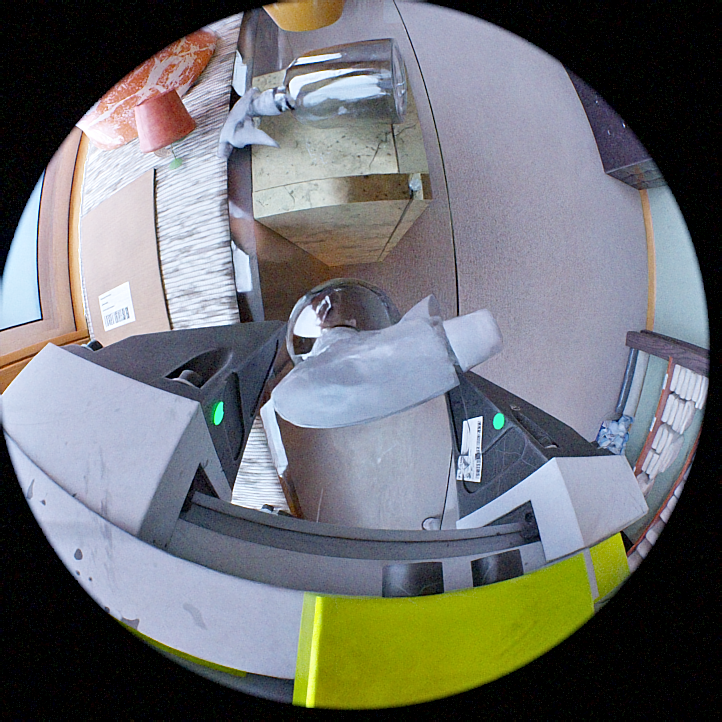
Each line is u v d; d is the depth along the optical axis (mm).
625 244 842
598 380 1062
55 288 244
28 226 166
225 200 212
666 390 680
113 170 190
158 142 151
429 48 627
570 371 1050
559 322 986
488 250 920
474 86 690
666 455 632
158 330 245
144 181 197
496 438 59
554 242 888
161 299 236
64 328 271
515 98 684
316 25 136
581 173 767
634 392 1011
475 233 905
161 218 215
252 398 67
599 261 889
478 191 854
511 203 857
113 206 202
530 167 798
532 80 621
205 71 157
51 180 182
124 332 246
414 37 604
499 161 806
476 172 831
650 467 744
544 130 724
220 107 179
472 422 72
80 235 212
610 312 956
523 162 795
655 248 759
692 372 509
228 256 228
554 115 681
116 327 245
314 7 101
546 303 966
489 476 58
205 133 188
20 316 184
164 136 150
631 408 1031
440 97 729
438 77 691
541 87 628
